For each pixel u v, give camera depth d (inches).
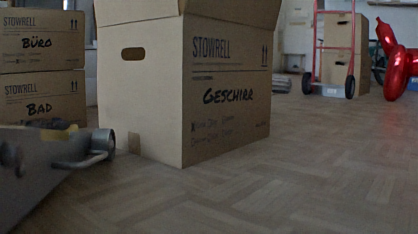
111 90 30.86
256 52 33.11
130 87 28.81
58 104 37.24
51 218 16.39
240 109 31.94
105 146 25.86
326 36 94.81
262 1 31.28
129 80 28.78
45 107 35.83
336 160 28.45
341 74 93.17
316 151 31.54
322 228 16.22
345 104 70.52
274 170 25.92
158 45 25.75
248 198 20.45
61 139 21.61
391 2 138.38
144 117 28.05
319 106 65.76
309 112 57.20
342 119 50.48
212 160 28.46
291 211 18.46
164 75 25.73
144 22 26.51
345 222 16.69
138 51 36.03
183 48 24.22
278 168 26.41
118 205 18.85
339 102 74.04
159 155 27.44
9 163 12.58
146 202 19.51
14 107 32.53
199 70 26.09
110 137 27.78
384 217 16.82
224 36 28.23
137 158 28.47
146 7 25.61
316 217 17.54
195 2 23.97
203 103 27.07
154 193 20.95
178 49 24.38
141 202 19.47
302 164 27.43
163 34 25.22
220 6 26.48
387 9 146.82
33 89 34.24
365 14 155.36
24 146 14.95
